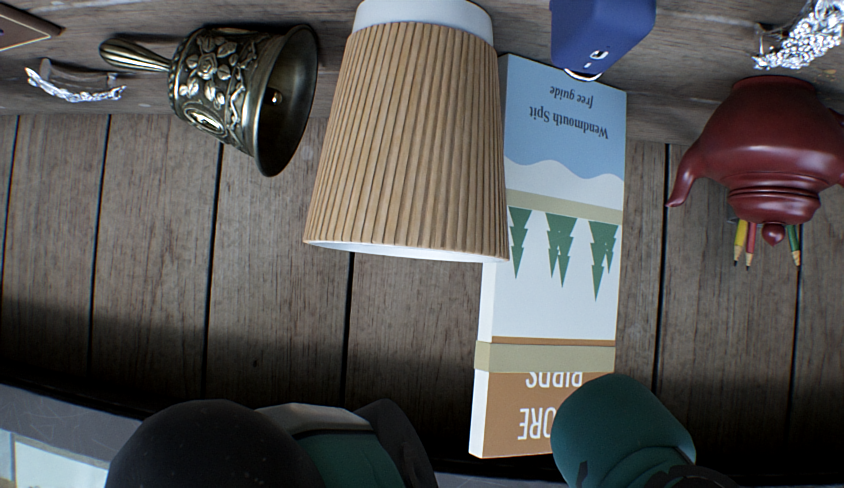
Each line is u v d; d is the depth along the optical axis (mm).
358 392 592
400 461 96
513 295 393
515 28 359
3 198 654
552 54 261
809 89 362
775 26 302
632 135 560
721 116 373
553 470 494
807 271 551
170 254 623
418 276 593
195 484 56
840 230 549
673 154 574
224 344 610
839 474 463
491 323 386
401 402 587
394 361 591
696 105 451
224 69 355
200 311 615
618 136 436
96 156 641
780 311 552
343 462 75
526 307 397
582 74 273
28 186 650
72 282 635
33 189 649
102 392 570
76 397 544
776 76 362
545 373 403
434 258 392
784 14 283
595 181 425
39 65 469
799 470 478
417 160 303
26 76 500
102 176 642
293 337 603
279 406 76
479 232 310
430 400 585
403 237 297
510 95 395
